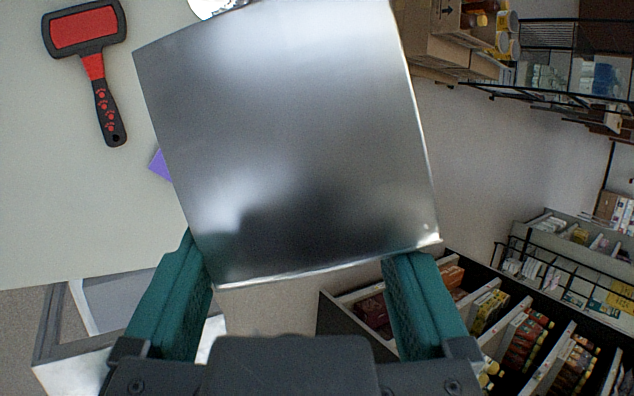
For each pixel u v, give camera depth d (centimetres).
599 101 140.8
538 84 141.5
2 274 31.5
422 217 12.0
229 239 12.6
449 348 8.6
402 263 12.4
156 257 44.3
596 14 290.5
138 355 8.0
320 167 11.6
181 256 12.2
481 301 177.1
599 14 287.4
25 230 32.4
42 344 49.8
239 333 150.5
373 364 5.4
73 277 37.7
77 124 33.3
